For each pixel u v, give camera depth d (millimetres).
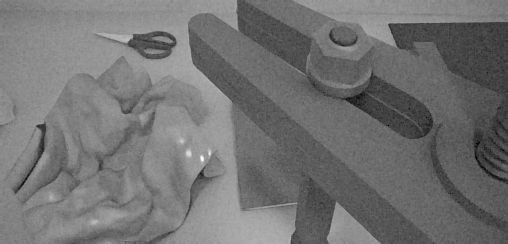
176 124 381
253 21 182
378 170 117
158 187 380
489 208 103
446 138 119
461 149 117
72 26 615
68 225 342
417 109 138
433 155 118
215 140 458
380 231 118
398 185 113
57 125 423
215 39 161
